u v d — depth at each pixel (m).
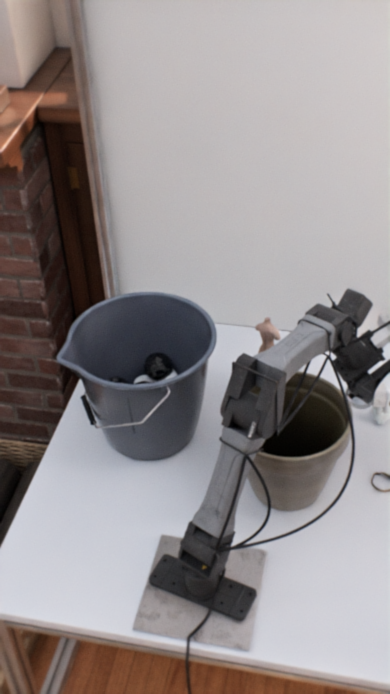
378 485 1.878
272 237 2.101
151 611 1.664
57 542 1.805
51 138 2.253
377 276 2.105
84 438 2.020
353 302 1.724
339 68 1.803
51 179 2.362
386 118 1.848
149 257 2.220
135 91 1.937
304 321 1.646
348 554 1.750
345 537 1.781
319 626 1.634
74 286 2.554
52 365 2.533
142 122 1.982
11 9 2.128
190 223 2.127
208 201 2.076
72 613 1.679
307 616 1.651
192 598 1.668
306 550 1.762
